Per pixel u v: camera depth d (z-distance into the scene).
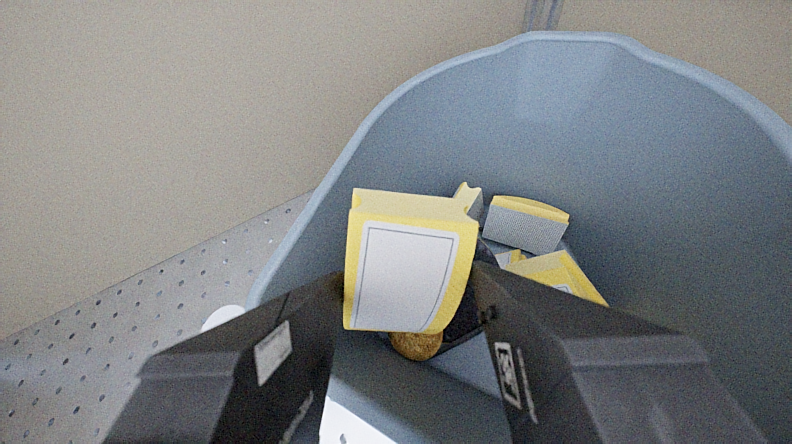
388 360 0.264
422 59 0.446
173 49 0.317
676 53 0.318
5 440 0.462
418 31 0.408
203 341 0.070
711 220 0.194
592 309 0.068
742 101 0.173
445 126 0.317
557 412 0.059
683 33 0.304
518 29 0.468
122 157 0.388
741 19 0.259
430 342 0.308
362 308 0.148
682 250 0.215
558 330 0.059
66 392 0.481
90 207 0.428
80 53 0.290
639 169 0.254
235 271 0.525
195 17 0.303
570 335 0.056
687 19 0.296
